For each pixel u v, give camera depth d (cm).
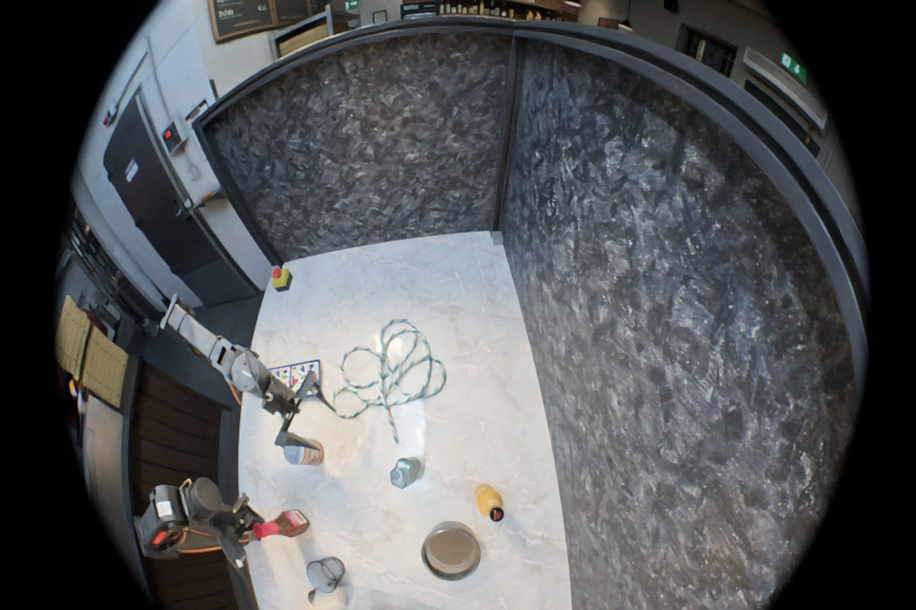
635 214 23.8
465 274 83.5
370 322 74.0
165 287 118.3
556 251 48.0
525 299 71.5
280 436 33.8
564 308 47.3
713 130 9.4
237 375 28.5
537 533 45.1
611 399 32.0
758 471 5.7
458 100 52.1
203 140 31.2
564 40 21.1
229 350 32.4
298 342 69.6
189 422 70.9
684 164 14.4
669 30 90.0
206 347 29.4
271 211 65.6
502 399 63.3
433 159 66.4
